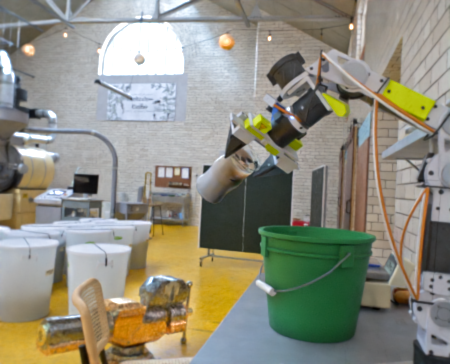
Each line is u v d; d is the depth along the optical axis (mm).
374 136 665
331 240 889
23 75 14203
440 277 661
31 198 8037
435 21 1829
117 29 13583
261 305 1209
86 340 1336
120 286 3478
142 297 2927
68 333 2397
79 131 8327
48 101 13960
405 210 2286
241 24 12533
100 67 13648
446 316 655
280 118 760
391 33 3102
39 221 7468
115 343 2632
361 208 4568
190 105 12834
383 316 1160
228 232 6396
